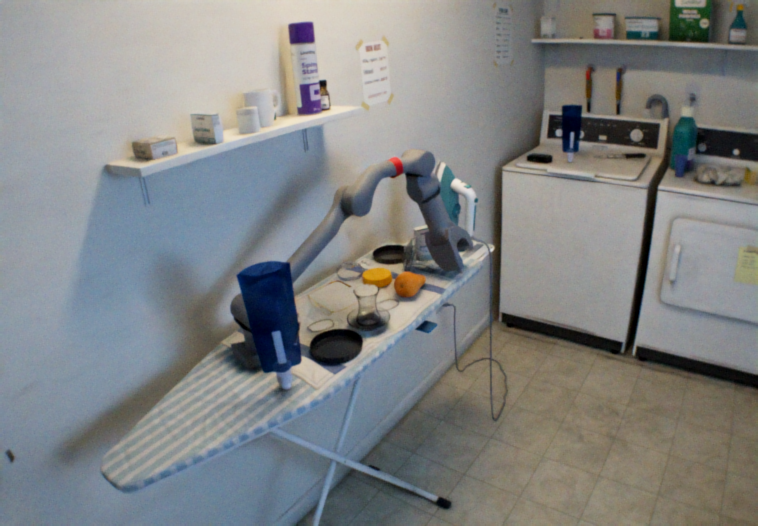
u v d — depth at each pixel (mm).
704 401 2071
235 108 1202
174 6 1002
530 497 1734
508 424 2099
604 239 2263
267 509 1575
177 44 1033
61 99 856
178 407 985
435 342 2336
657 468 1772
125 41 933
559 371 2397
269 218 1369
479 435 2056
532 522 1632
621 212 2169
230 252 1280
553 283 2503
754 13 2123
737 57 2247
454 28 1961
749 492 1592
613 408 2114
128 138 991
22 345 875
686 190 1964
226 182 1227
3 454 727
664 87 2524
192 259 1187
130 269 1054
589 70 2680
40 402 920
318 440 1738
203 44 1086
